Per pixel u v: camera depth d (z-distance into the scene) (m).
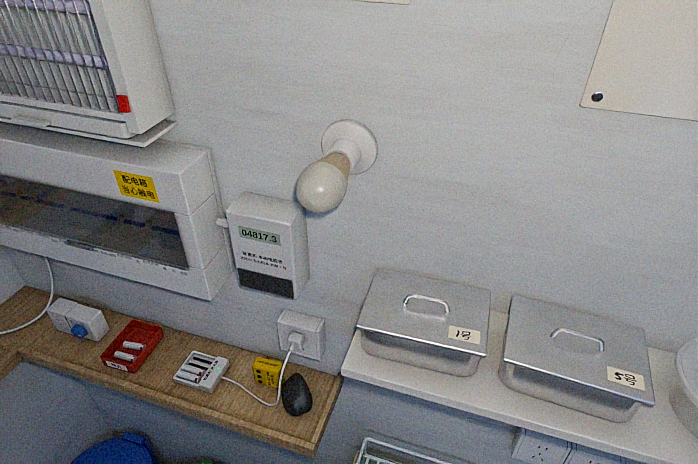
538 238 0.635
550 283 0.672
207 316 1.007
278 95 0.633
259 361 0.932
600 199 0.575
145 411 1.421
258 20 0.580
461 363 0.607
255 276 0.777
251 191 0.752
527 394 0.603
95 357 1.010
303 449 0.849
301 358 0.986
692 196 0.538
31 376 1.261
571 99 0.519
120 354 0.995
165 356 1.013
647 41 0.461
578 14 0.470
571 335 0.607
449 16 0.509
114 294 1.076
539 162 0.572
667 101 0.486
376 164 0.648
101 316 1.033
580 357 0.579
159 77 0.657
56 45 0.692
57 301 1.048
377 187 0.670
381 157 0.639
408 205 0.671
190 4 0.597
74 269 1.068
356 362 0.646
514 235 0.644
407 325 0.618
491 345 0.670
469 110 0.562
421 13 0.516
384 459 1.059
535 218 0.619
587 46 0.484
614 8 0.454
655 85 0.481
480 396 0.605
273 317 0.933
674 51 0.459
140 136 0.671
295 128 0.656
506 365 0.597
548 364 0.571
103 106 0.728
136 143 0.657
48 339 1.048
